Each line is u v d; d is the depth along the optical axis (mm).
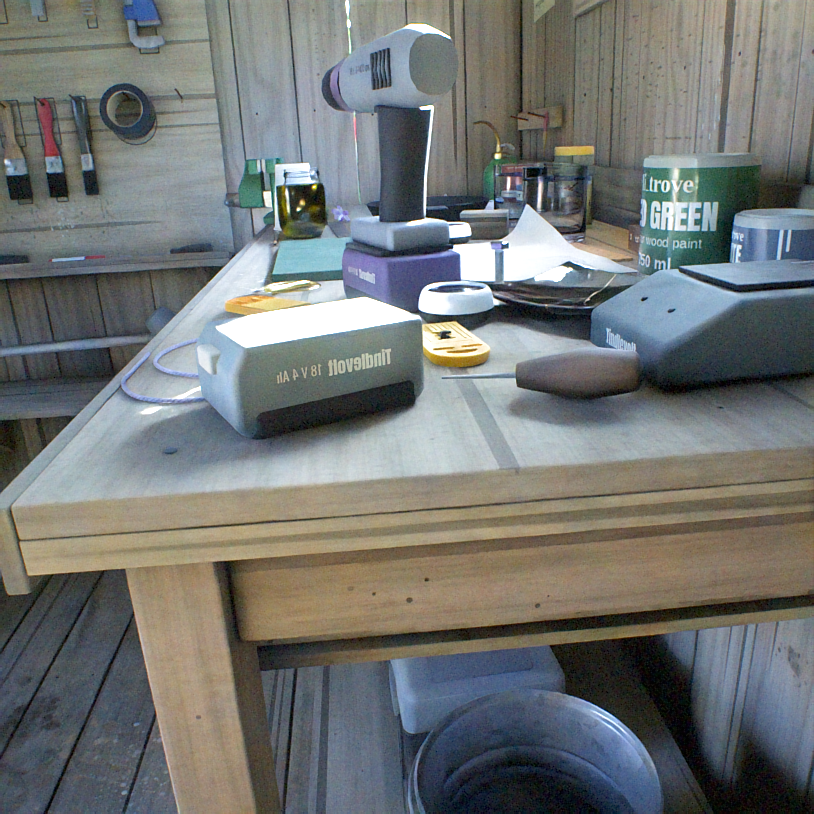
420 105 573
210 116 1730
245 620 383
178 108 1718
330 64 1731
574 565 389
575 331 556
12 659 1612
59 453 373
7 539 322
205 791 399
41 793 1261
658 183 683
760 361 415
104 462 358
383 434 376
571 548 385
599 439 358
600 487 338
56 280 1847
